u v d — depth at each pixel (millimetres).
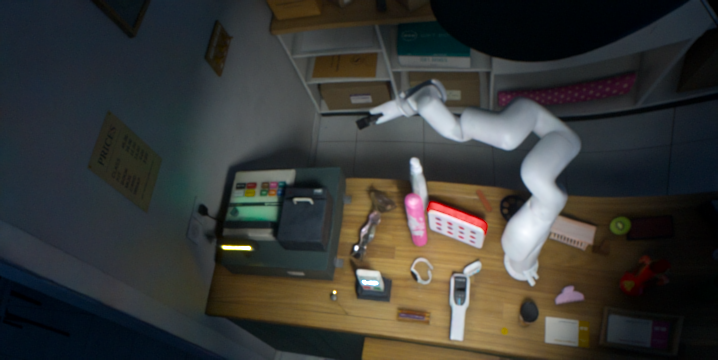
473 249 1332
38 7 943
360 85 2299
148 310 1523
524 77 1930
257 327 2028
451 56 1765
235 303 1784
